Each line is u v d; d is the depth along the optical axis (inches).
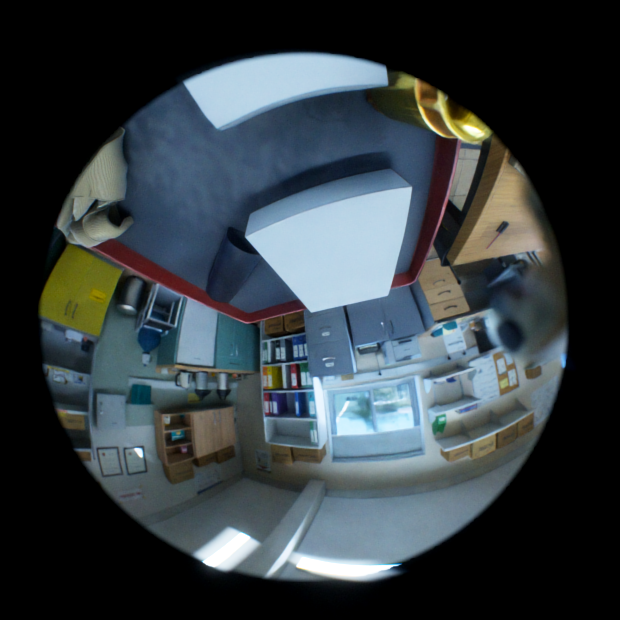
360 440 64.45
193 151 3.27
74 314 19.12
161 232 6.16
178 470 37.55
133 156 2.26
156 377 52.74
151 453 36.22
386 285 10.60
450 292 45.05
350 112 2.67
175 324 51.71
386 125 2.91
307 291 10.67
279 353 81.76
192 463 48.22
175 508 28.68
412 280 11.76
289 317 86.99
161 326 47.91
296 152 4.17
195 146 3.12
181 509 30.14
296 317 85.17
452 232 9.48
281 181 5.30
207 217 6.26
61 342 16.66
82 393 20.33
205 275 10.45
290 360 84.12
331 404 79.75
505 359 42.75
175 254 7.91
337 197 4.80
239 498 50.00
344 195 4.72
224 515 35.38
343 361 57.25
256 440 81.85
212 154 3.63
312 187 5.62
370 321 62.57
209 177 4.47
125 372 39.84
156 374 53.16
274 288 13.40
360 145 3.84
